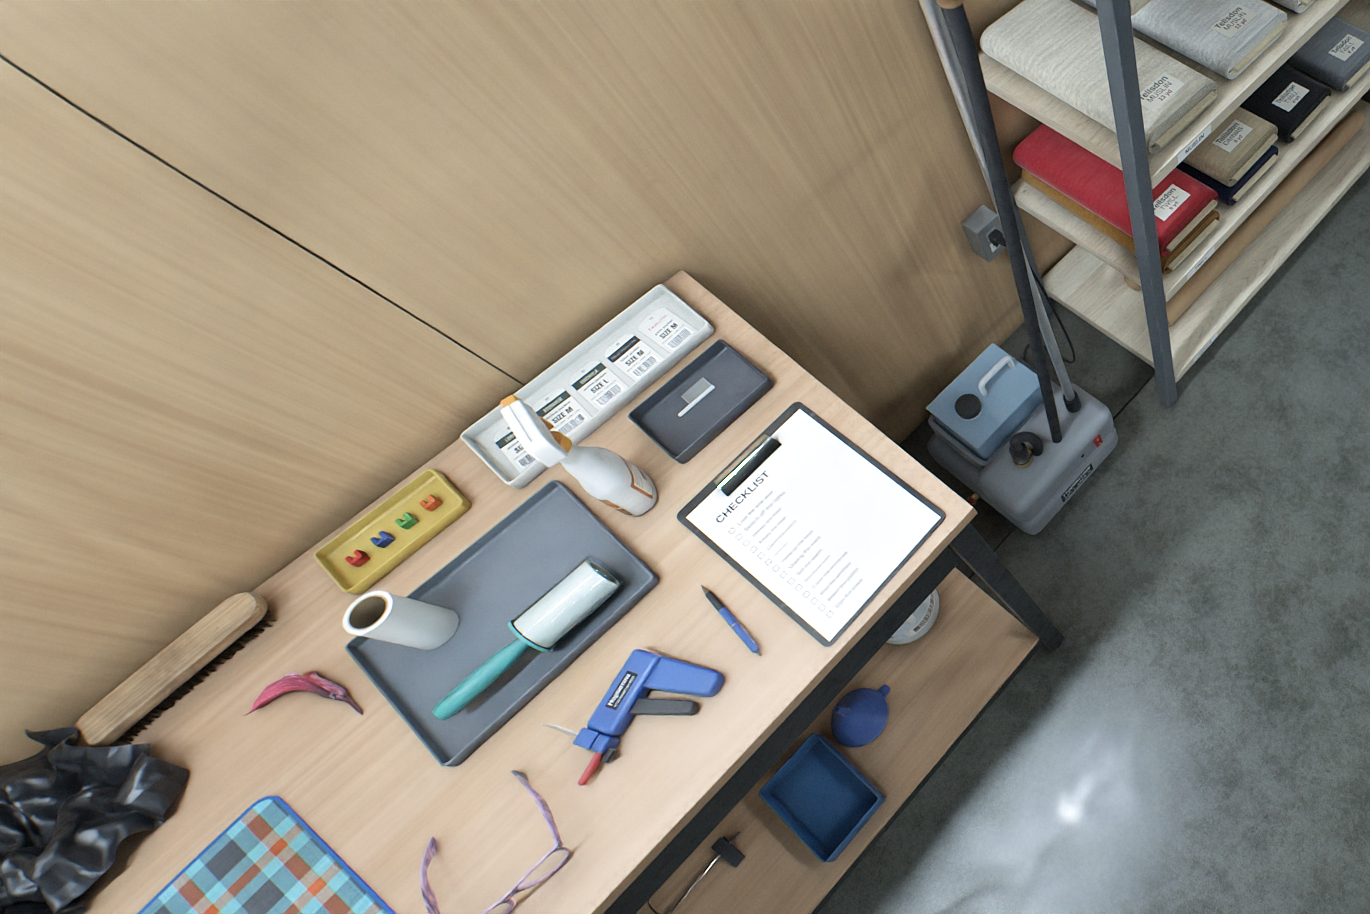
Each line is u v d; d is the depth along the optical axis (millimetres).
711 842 1662
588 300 1328
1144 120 1539
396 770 1056
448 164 1082
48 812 1019
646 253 1365
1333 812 1839
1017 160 1941
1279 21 1697
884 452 1266
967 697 1796
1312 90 2107
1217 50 1633
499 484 1237
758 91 1374
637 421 1280
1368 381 2350
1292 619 2038
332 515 1198
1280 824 1827
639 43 1188
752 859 1649
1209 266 2316
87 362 921
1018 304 2357
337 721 1083
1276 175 2052
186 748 1068
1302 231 2447
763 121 1410
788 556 1184
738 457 1243
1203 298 2334
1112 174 1894
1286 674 1977
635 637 1134
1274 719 1929
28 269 851
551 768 1057
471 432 1258
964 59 1068
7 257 835
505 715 1072
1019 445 1870
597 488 1134
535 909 987
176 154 891
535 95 1119
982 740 1902
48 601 1002
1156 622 2032
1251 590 2071
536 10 1070
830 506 1220
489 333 1234
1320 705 1944
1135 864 1788
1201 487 2198
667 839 1031
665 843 1033
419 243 1103
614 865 1008
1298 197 2507
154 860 1010
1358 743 1906
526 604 1151
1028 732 1911
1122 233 1898
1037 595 2060
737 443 1271
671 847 1079
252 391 1049
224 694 1098
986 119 1154
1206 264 2319
